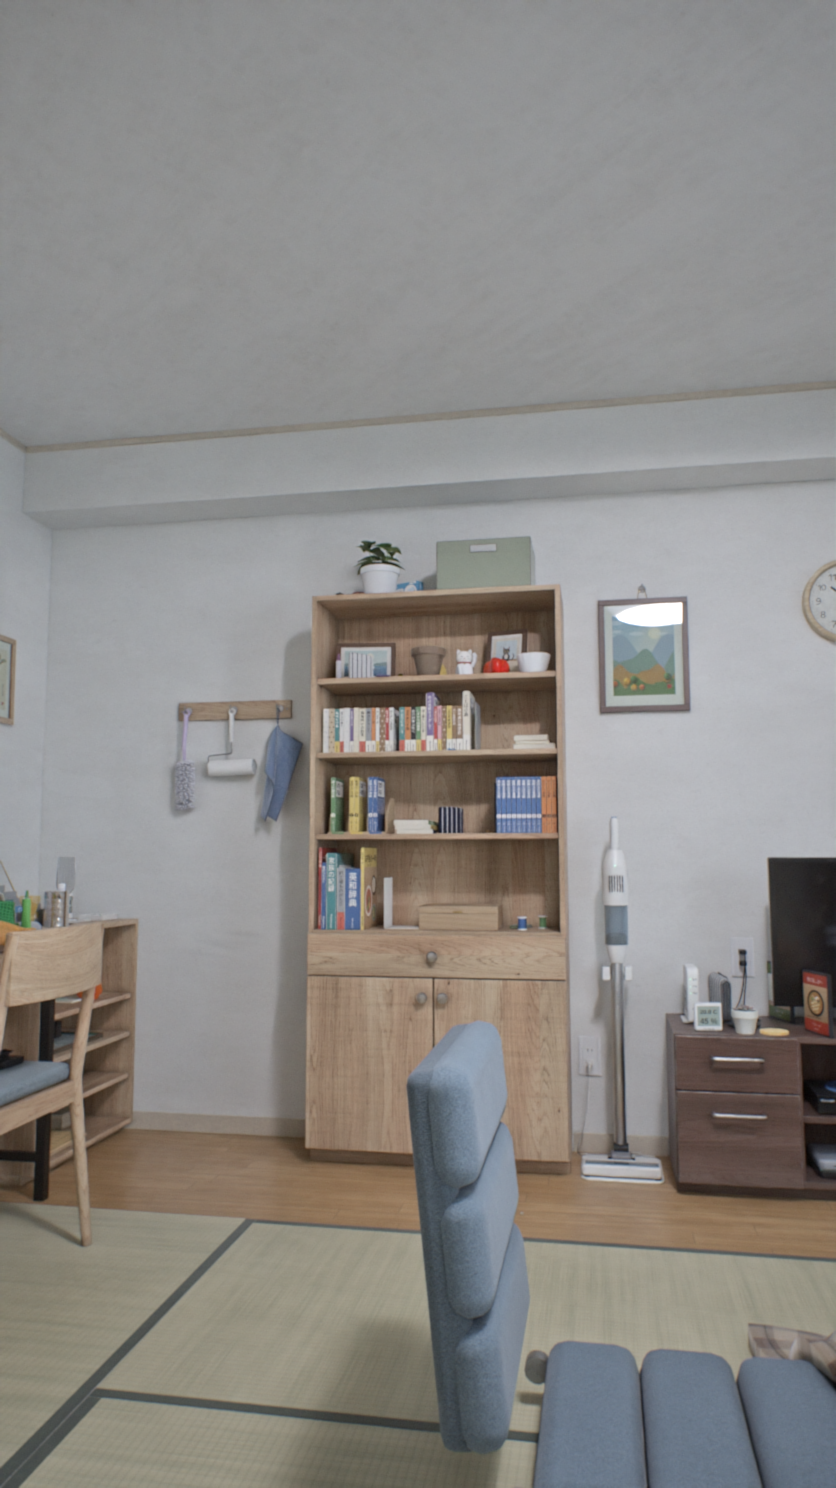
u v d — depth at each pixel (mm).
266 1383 1800
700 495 3366
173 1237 2492
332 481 3397
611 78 1908
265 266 2514
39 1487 1504
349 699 3503
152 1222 2594
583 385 3150
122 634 3697
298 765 3522
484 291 2626
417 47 1834
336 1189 2851
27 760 3600
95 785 3654
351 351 2937
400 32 1801
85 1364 1868
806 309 2714
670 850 3262
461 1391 1357
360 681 3233
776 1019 3085
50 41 1820
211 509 3571
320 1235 2504
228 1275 2265
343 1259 2355
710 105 1977
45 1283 2223
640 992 3233
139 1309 2095
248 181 2198
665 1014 3212
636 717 3327
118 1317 2059
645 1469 1431
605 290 2622
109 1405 1728
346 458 3396
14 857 3508
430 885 3383
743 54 1851
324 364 3015
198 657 3633
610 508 3417
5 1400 1745
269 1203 2736
